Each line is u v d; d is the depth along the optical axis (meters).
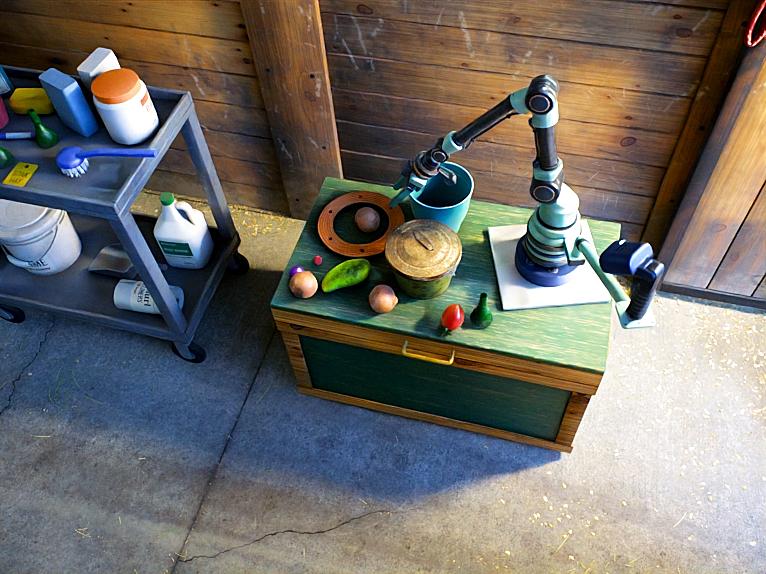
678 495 2.095
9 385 2.430
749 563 1.973
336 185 2.150
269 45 2.143
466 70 2.053
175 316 2.173
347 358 2.052
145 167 1.854
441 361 1.821
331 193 2.132
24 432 2.322
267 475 2.194
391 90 2.185
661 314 2.469
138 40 2.295
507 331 1.814
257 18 2.074
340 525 2.092
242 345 2.479
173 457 2.245
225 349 2.473
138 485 2.196
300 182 2.624
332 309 1.881
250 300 2.592
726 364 2.342
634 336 2.422
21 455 2.274
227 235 2.459
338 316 1.867
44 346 2.517
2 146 1.954
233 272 2.657
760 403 2.254
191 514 2.134
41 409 2.369
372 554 2.038
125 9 2.204
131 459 2.248
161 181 2.882
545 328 1.814
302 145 2.460
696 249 2.274
